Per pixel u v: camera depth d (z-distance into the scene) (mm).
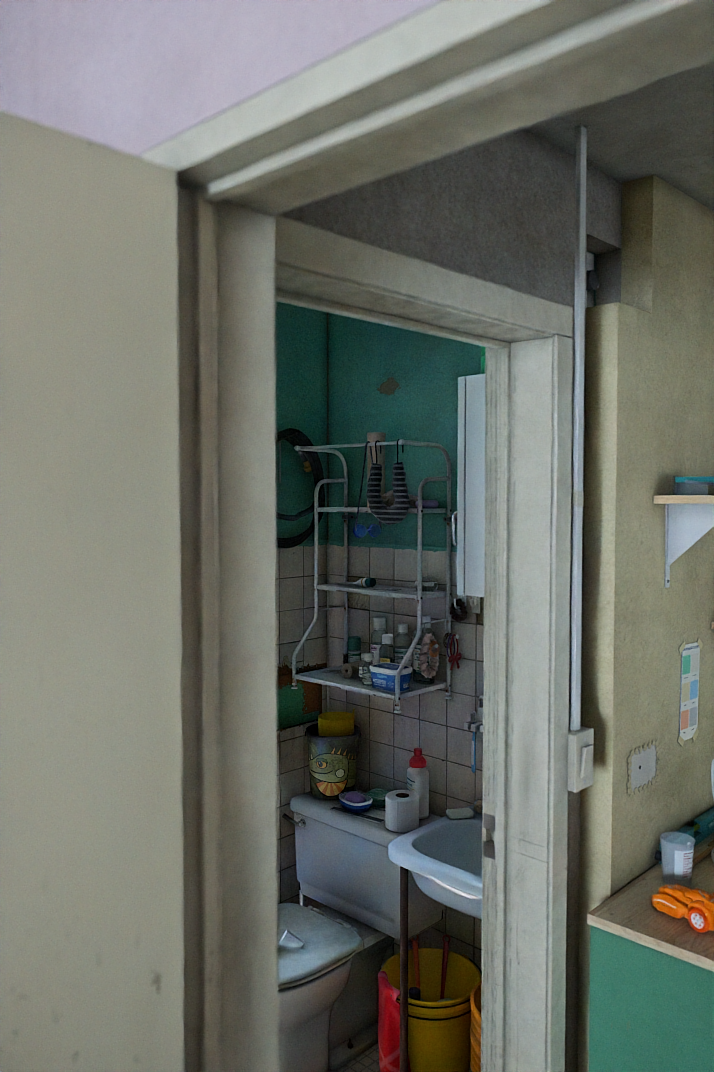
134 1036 822
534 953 1680
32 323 725
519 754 1690
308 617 3037
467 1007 2417
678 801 2105
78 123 973
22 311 719
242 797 967
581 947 1912
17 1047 734
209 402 903
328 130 750
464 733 2692
